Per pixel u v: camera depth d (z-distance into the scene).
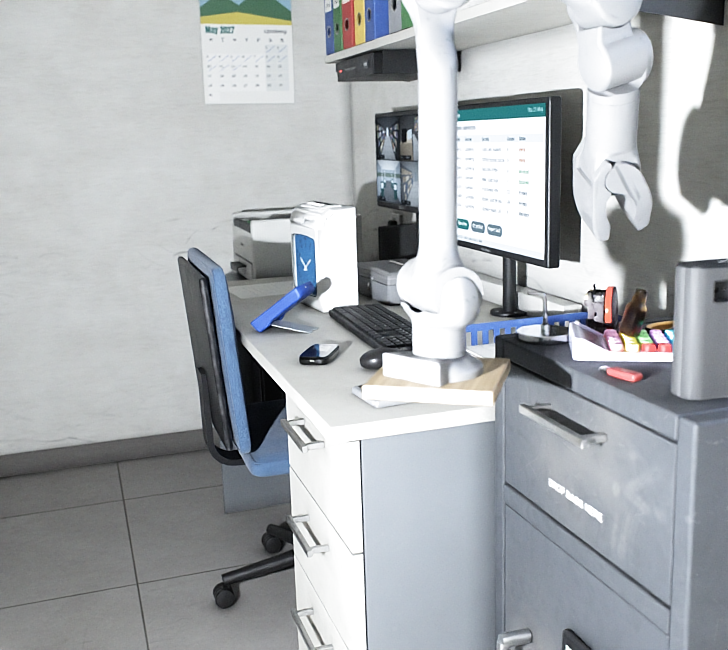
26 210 3.035
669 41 1.564
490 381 1.030
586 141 1.158
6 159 2.987
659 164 1.622
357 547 1.364
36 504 2.914
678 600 0.968
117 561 2.498
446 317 1.006
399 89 2.828
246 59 3.171
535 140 1.766
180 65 3.107
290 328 1.950
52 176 3.042
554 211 1.751
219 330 1.915
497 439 1.364
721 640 0.978
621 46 1.060
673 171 1.587
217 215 3.242
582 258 1.899
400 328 1.864
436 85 0.993
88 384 3.208
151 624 2.166
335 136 3.326
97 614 2.221
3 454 3.159
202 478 3.089
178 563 2.474
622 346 1.167
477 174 2.030
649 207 1.185
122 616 2.207
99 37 3.008
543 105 1.724
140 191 3.142
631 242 1.726
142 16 3.038
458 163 2.123
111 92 3.052
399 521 1.377
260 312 2.189
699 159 1.519
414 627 1.421
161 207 3.175
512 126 1.851
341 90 3.302
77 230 3.099
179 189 3.183
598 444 1.095
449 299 1.001
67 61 2.990
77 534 2.679
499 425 1.352
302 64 3.239
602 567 1.109
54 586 2.369
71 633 2.138
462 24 1.784
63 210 3.073
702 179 1.516
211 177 3.211
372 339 1.788
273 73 3.210
